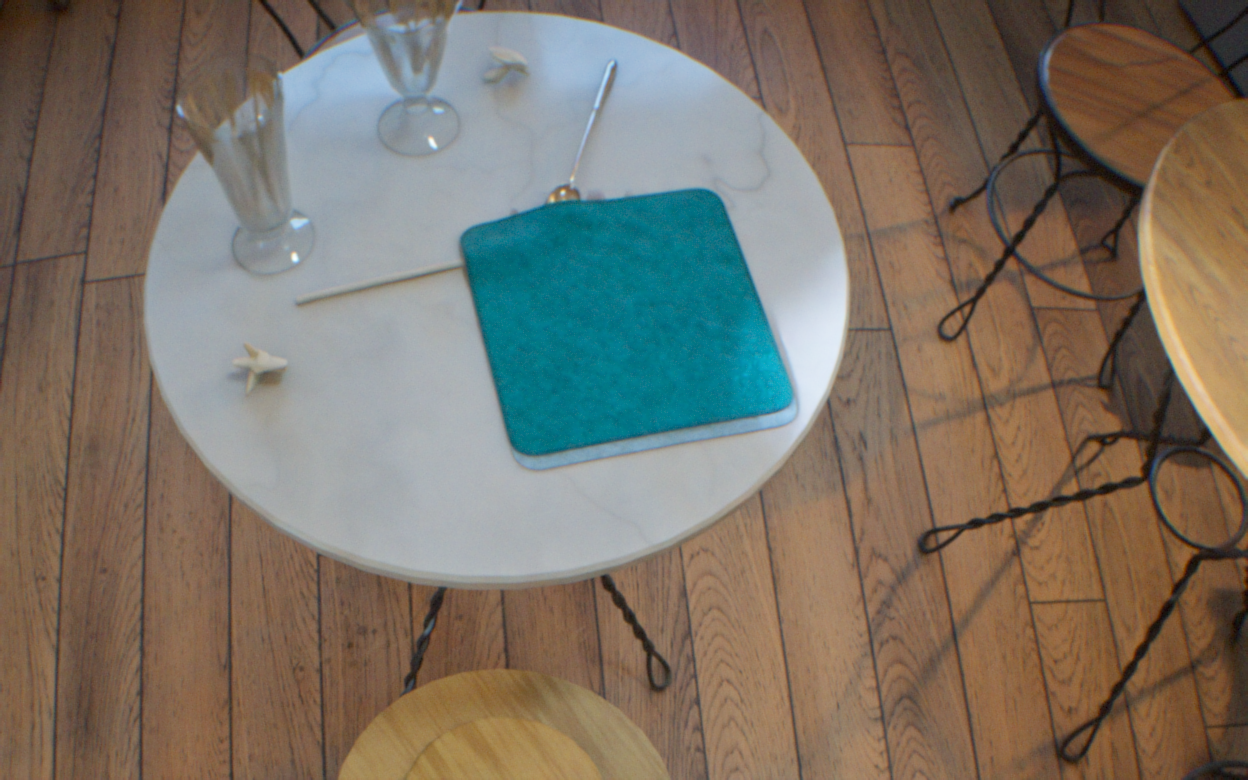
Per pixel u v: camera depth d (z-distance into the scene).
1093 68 1.299
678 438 0.845
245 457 0.843
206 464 0.845
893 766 1.558
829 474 1.654
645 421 0.846
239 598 1.607
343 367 0.860
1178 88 1.298
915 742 1.565
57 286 1.728
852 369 1.695
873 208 1.766
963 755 1.562
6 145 1.800
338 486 0.837
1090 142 1.265
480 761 1.006
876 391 1.687
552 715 1.090
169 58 1.841
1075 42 1.308
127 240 1.747
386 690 1.578
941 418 1.678
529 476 0.839
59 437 1.665
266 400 0.854
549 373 0.855
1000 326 1.718
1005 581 1.620
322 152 0.908
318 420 0.850
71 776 1.550
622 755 1.082
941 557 1.627
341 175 0.902
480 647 1.592
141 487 1.646
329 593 1.609
